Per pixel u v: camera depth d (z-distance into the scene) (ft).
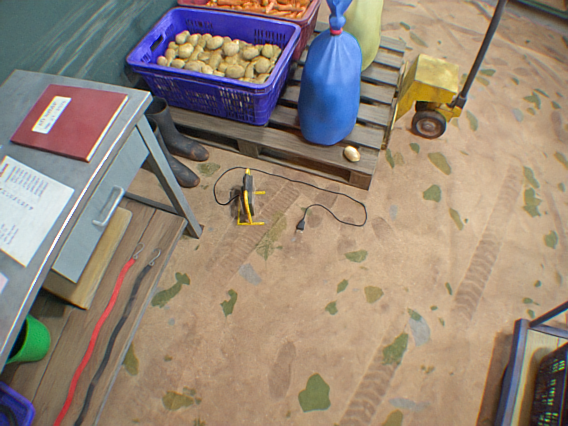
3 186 2.715
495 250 5.306
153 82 5.557
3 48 3.215
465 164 6.021
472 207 5.649
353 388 4.517
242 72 5.243
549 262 5.171
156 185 5.949
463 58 7.282
